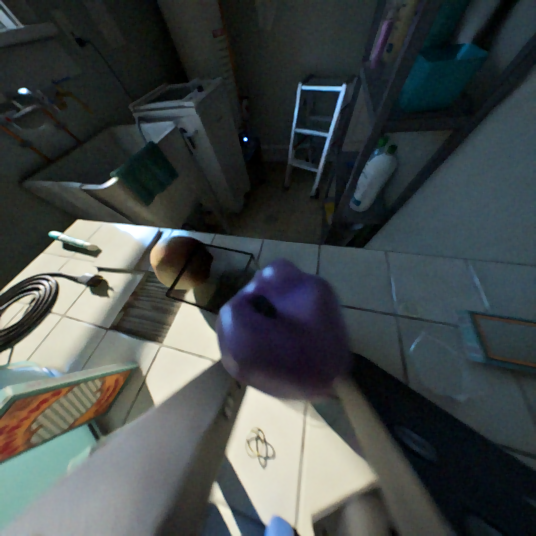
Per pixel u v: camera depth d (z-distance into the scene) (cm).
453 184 41.1
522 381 13.5
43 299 24.3
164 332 20.4
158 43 101.7
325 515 11.2
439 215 43.9
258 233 143.6
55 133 67.0
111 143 81.2
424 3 25.7
